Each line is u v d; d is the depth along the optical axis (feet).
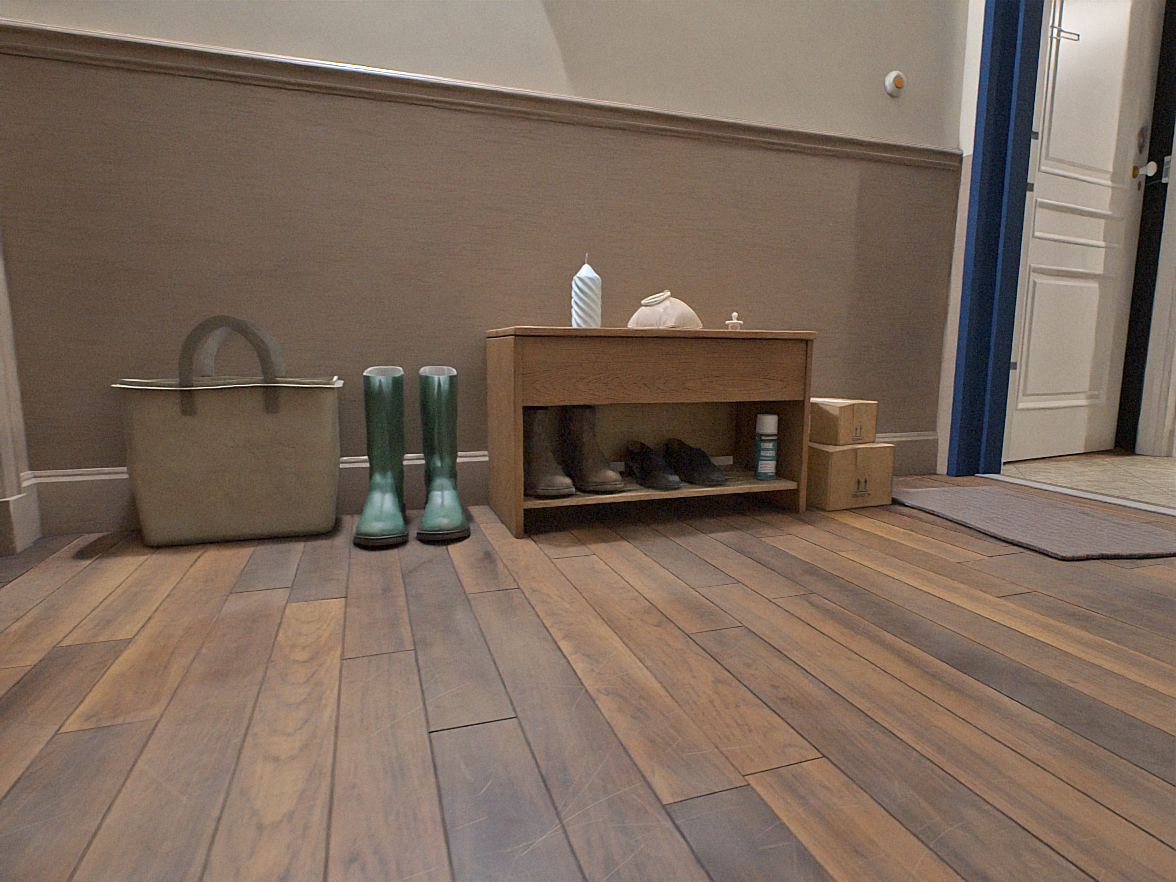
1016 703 2.436
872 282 6.610
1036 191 7.410
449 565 3.982
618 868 1.647
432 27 4.988
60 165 4.364
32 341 4.440
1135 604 3.412
